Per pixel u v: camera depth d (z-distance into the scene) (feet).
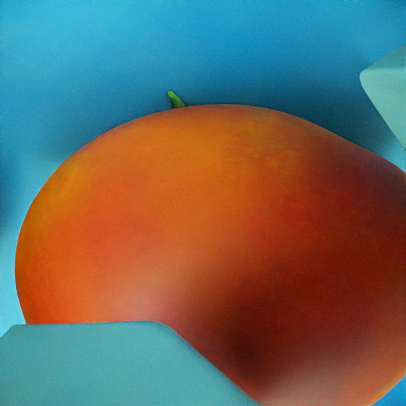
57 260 0.373
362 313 0.353
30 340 0.254
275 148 0.368
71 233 0.373
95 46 0.424
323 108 0.448
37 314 0.384
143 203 0.361
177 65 0.430
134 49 0.424
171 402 0.175
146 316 0.347
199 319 0.342
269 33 0.413
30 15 0.411
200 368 0.180
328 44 0.417
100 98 0.449
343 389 0.368
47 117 0.461
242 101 0.446
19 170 0.492
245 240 0.344
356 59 0.423
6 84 0.444
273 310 0.342
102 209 0.369
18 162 0.488
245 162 0.361
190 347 0.192
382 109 0.327
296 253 0.345
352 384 0.368
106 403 0.192
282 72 0.431
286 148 0.370
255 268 0.342
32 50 0.427
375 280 0.356
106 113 0.457
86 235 0.367
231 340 0.343
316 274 0.346
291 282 0.343
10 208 0.518
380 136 0.461
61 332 0.244
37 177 0.496
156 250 0.349
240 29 0.412
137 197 0.364
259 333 0.342
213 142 0.370
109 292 0.354
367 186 0.376
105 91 0.445
